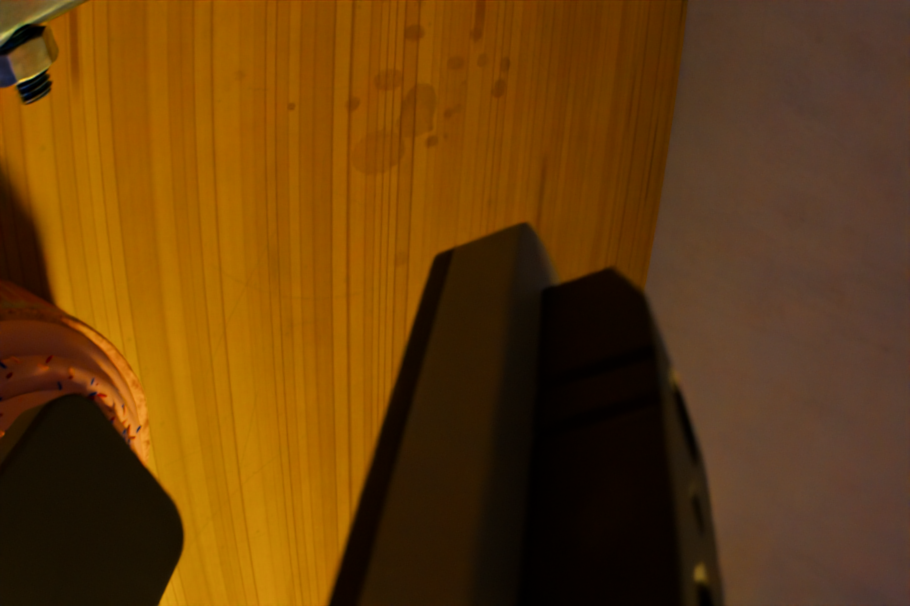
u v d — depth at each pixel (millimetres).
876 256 292
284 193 192
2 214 137
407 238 233
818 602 357
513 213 269
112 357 134
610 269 51
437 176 233
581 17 258
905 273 285
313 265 209
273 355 209
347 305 224
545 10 242
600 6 264
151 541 75
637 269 362
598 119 289
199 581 216
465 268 51
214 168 173
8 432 68
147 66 150
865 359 308
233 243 186
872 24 262
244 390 205
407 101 212
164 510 78
